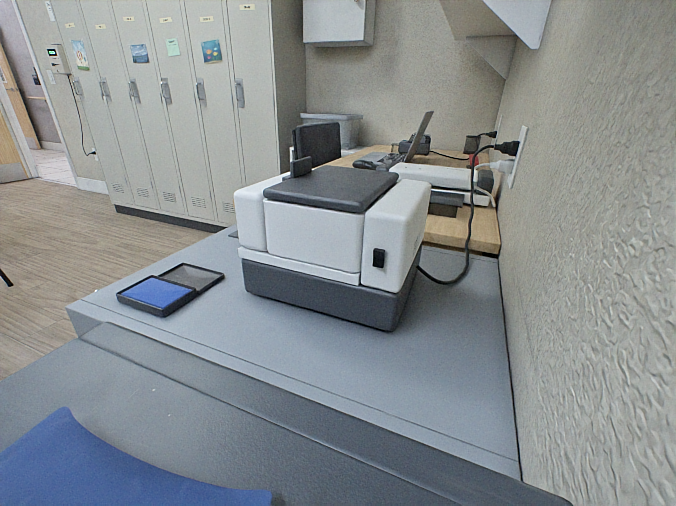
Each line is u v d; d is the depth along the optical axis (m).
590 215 0.247
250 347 0.403
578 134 0.316
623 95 0.233
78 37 2.215
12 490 0.134
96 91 2.358
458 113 1.843
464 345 0.417
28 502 0.129
